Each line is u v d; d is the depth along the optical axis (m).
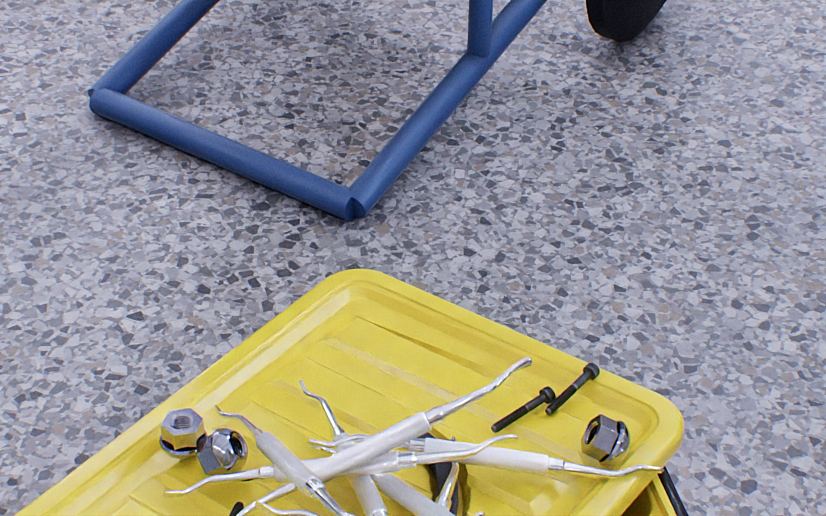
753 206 1.237
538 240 1.203
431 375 0.865
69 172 1.269
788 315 1.138
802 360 1.102
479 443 0.820
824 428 1.051
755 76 1.380
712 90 1.363
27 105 1.343
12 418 1.056
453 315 0.901
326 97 1.353
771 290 1.159
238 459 0.786
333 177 1.265
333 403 0.847
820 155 1.289
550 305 1.146
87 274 1.171
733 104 1.346
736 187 1.256
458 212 1.230
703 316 1.137
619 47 1.416
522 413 0.830
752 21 1.451
